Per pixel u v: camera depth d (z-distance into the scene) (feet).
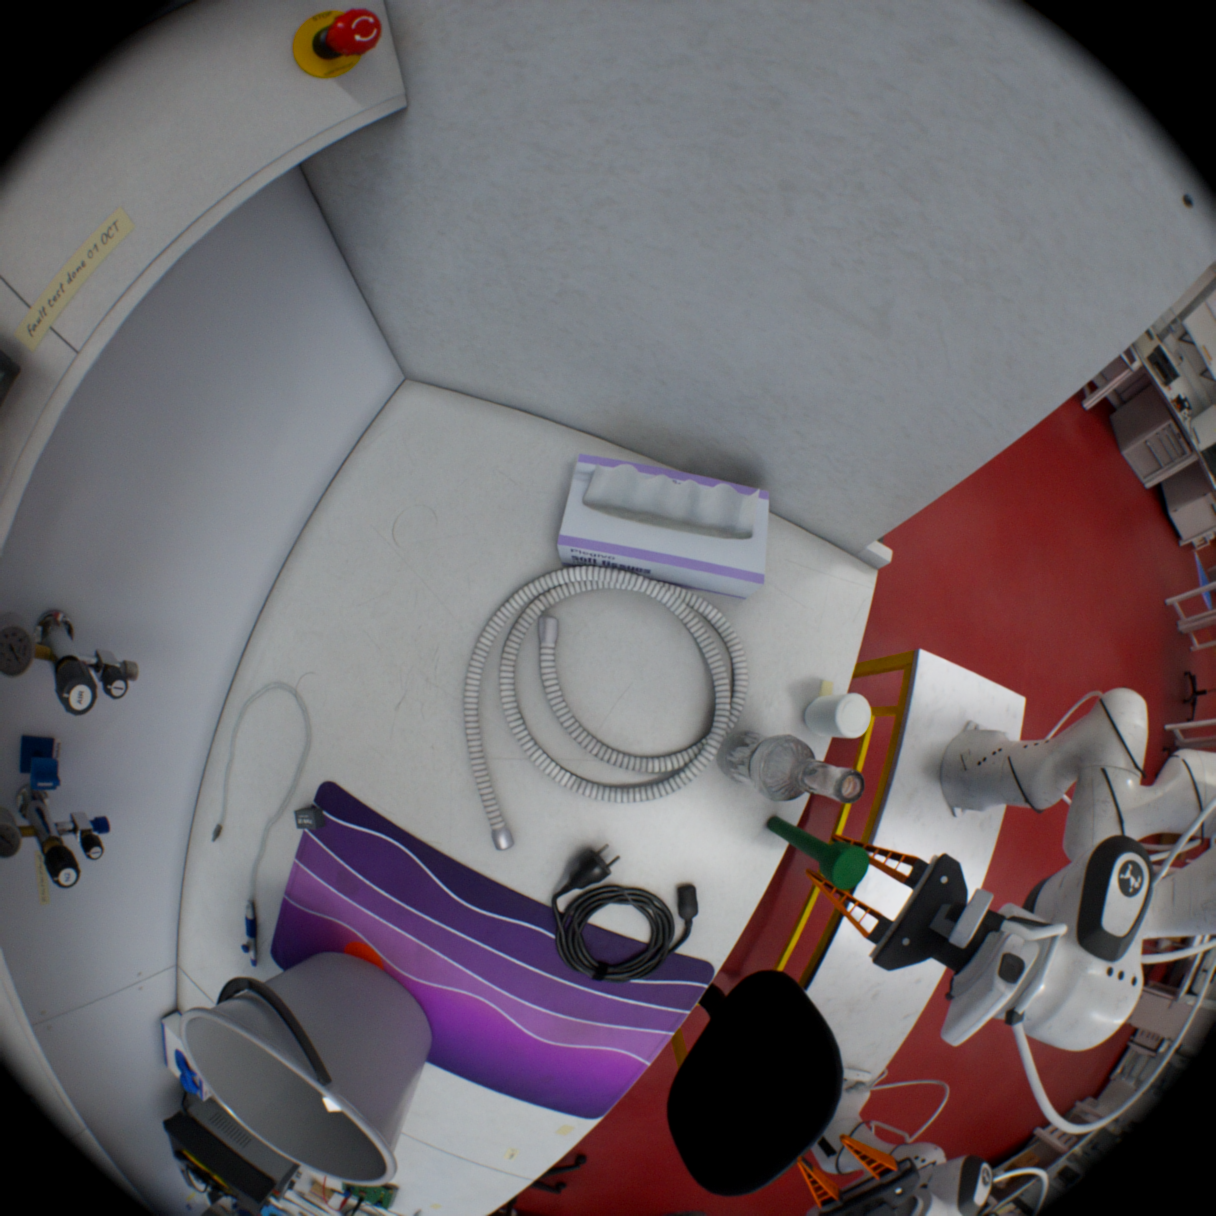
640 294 1.006
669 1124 1.340
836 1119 0.994
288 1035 0.635
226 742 1.496
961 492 5.107
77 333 0.224
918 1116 2.425
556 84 0.432
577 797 1.485
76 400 0.456
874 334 0.770
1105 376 5.465
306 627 1.623
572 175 0.684
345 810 1.446
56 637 0.546
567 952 1.310
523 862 1.426
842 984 1.625
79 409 0.480
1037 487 5.234
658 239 0.806
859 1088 1.219
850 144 0.370
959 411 0.798
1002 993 0.347
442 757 1.514
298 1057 0.572
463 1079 1.139
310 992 0.902
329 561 1.691
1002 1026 2.831
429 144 0.626
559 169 0.673
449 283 1.187
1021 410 0.650
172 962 1.099
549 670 1.529
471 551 1.695
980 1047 2.773
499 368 1.602
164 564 1.025
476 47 0.328
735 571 1.436
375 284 1.266
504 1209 2.165
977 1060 2.665
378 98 0.407
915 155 0.314
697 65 0.325
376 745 1.519
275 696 1.553
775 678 1.581
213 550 1.246
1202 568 5.131
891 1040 1.453
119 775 0.918
